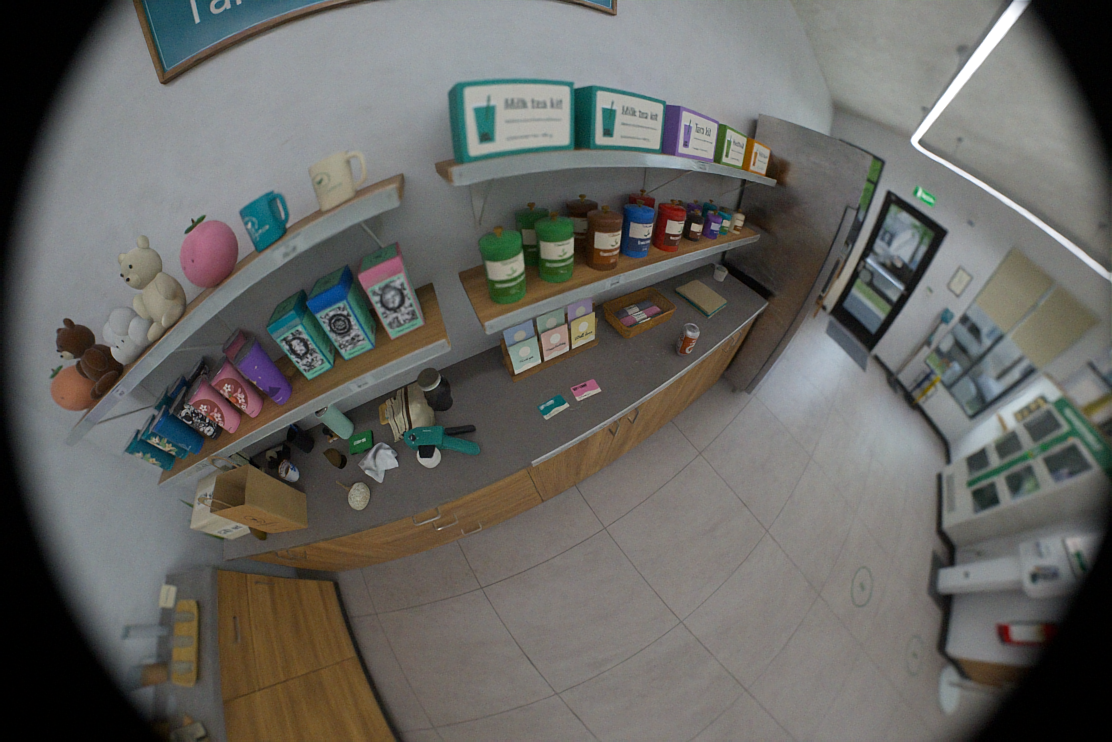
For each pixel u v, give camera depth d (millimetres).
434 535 813
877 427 1293
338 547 493
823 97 926
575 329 866
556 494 1247
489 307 580
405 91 305
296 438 506
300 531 353
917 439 969
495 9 237
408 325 513
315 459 551
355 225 441
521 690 437
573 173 679
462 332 835
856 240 1864
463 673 471
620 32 377
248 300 307
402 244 549
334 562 565
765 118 745
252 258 202
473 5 209
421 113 365
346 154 249
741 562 920
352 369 440
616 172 745
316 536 367
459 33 256
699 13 337
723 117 751
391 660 407
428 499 553
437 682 384
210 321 221
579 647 669
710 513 1199
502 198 626
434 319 552
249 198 202
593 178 722
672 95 602
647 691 408
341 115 254
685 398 1391
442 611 754
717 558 979
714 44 455
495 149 355
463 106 273
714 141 568
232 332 292
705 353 935
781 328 1237
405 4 140
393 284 439
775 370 1964
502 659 584
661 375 866
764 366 1434
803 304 1059
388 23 158
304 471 506
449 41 262
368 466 537
